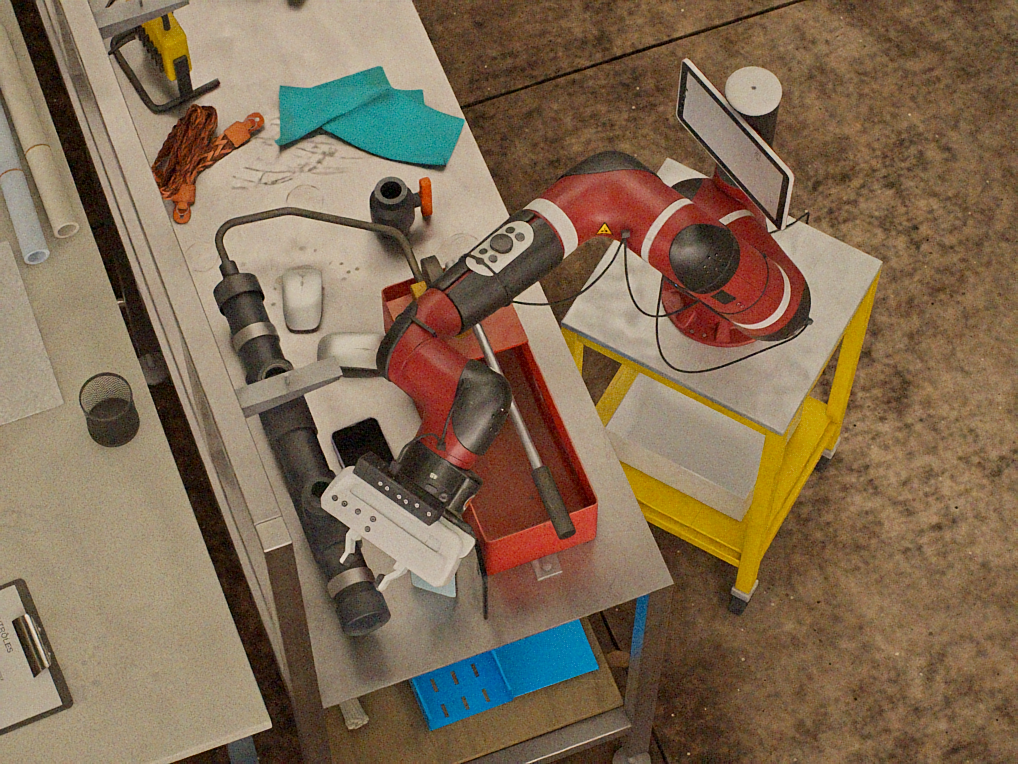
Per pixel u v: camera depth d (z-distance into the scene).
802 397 4.298
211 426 3.775
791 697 4.877
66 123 5.457
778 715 4.861
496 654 4.543
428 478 3.450
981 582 4.978
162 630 3.981
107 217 4.629
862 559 5.002
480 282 3.561
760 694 4.880
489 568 4.013
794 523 5.037
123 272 4.806
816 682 4.890
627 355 4.337
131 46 4.486
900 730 4.845
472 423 3.437
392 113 4.395
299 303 4.230
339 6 4.519
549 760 4.560
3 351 4.194
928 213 5.345
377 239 4.310
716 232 3.632
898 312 5.242
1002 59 5.516
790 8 5.576
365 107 4.414
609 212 3.651
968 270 5.285
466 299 3.550
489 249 3.585
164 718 3.917
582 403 4.173
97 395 4.162
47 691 3.932
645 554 4.055
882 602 4.961
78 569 4.027
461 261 3.583
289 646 3.689
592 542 4.065
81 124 4.420
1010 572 4.987
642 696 4.444
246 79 4.453
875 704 4.869
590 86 5.488
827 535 5.025
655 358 4.332
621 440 4.780
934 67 5.507
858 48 5.529
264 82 4.450
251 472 3.438
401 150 4.378
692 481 4.764
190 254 4.299
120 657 3.961
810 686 4.886
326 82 4.446
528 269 3.597
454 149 4.387
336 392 4.184
